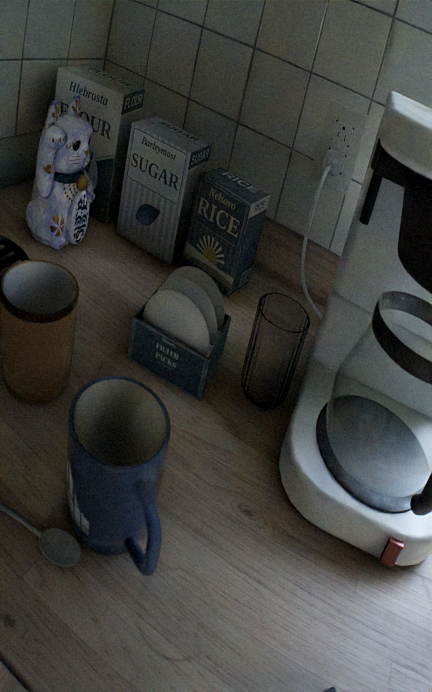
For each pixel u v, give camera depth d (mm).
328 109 703
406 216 365
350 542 372
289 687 260
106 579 287
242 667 264
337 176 716
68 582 273
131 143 682
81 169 621
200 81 787
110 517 283
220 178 680
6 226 615
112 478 272
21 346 364
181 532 344
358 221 487
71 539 297
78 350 477
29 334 361
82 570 285
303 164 740
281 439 474
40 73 708
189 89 799
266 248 774
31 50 673
